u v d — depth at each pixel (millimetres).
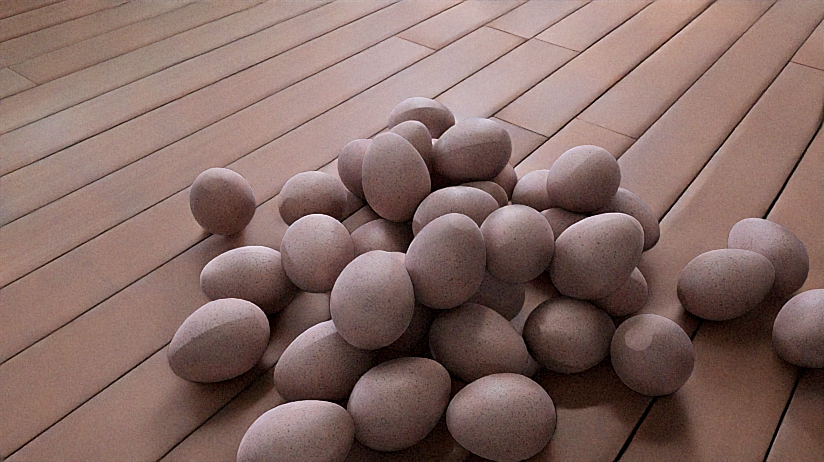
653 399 532
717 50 1015
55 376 519
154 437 479
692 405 512
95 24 1037
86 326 559
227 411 498
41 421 487
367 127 818
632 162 771
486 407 436
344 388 475
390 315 449
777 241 577
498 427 432
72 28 1023
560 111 859
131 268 615
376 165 563
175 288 596
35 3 1095
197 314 494
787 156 788
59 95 861
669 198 718
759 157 785
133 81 897
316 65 945
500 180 650
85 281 600
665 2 1165
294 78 912
